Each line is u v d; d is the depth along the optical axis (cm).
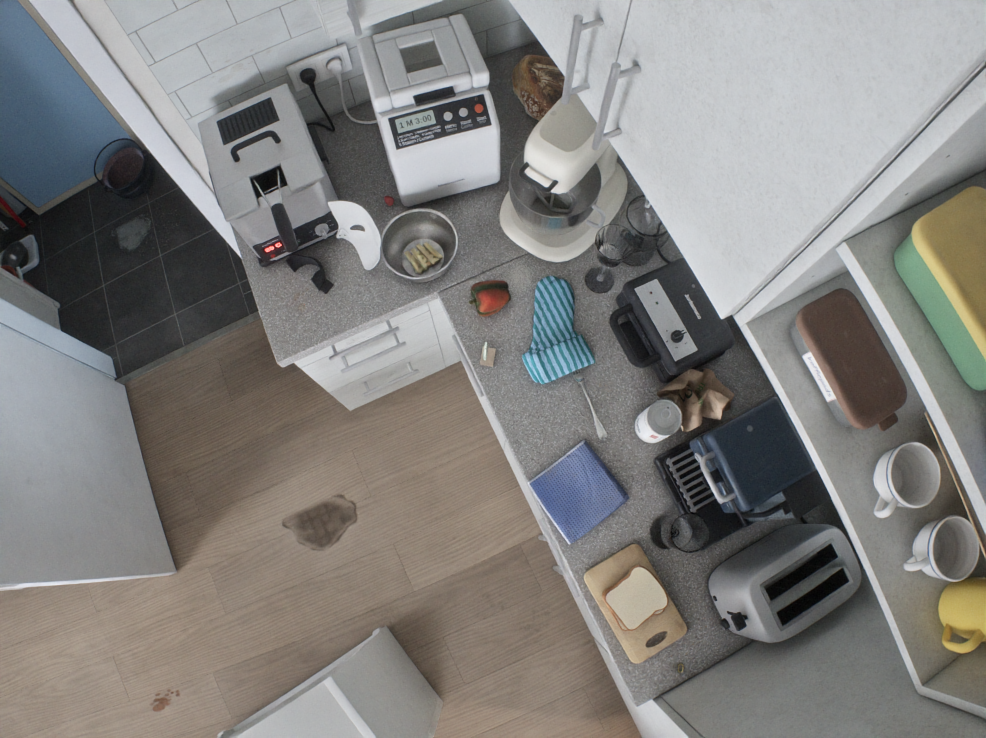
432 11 133.0
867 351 68.2
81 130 223.1
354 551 207.3
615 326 123.9
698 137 63.1
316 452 217.5
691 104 61.3
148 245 243.7
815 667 87.2
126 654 195.3
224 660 195.8
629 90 72.3
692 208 71.4
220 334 230.9
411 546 207.7
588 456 124.0
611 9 66.4
